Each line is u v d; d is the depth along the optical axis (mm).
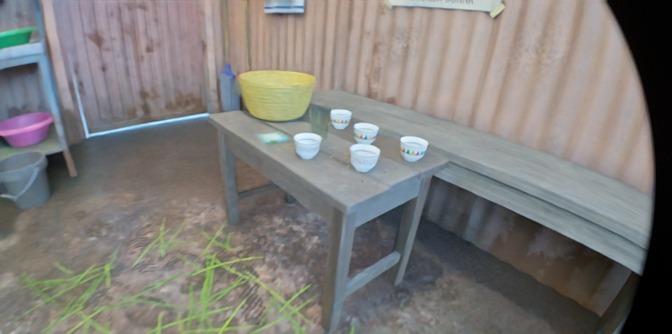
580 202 574
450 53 982
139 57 1906
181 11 1951
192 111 2258
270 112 890
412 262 1011
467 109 999
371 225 1185
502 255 1021
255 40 1868
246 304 834
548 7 727
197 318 784
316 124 927
